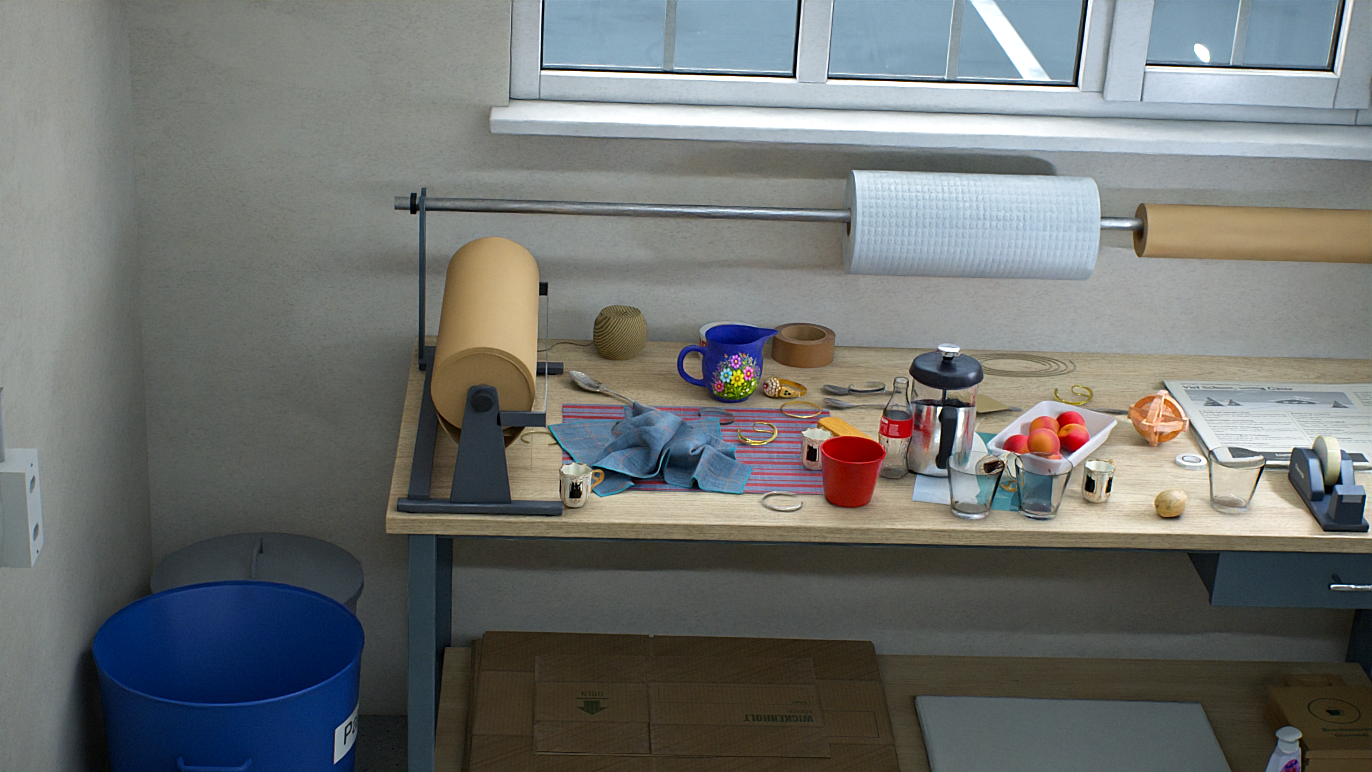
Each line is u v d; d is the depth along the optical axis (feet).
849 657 14.041
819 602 14.627
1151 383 13.492
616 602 14.561
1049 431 12.038
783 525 11.536
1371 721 13.534
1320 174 13.576
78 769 12.115
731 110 13.315
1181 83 13.383
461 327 11.549
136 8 12.847
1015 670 14.330
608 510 11.597
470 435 11.324
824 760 12.947
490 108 13.176
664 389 13.074
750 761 12.900
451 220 13.450
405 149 13.258
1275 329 13.980
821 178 13.446
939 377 11.878
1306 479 12.020
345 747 12.152
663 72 13.388
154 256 13.460
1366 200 13.657
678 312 13.756
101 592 12.613
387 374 13.838
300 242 13.465
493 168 13.330
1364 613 14.499
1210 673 14.408
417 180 13.339
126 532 13.332
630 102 13.359
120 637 12.360
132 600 13.601
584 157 13.327
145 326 13.639
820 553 14.480
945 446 11.856
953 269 13.035
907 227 12.853
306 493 14.144
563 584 14.490
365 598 14.467
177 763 11.616
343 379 13.839
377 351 13.773
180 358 13.735
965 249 12.915
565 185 13.393
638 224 13.513
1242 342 14.006
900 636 14.758
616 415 12.691
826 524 11.563
